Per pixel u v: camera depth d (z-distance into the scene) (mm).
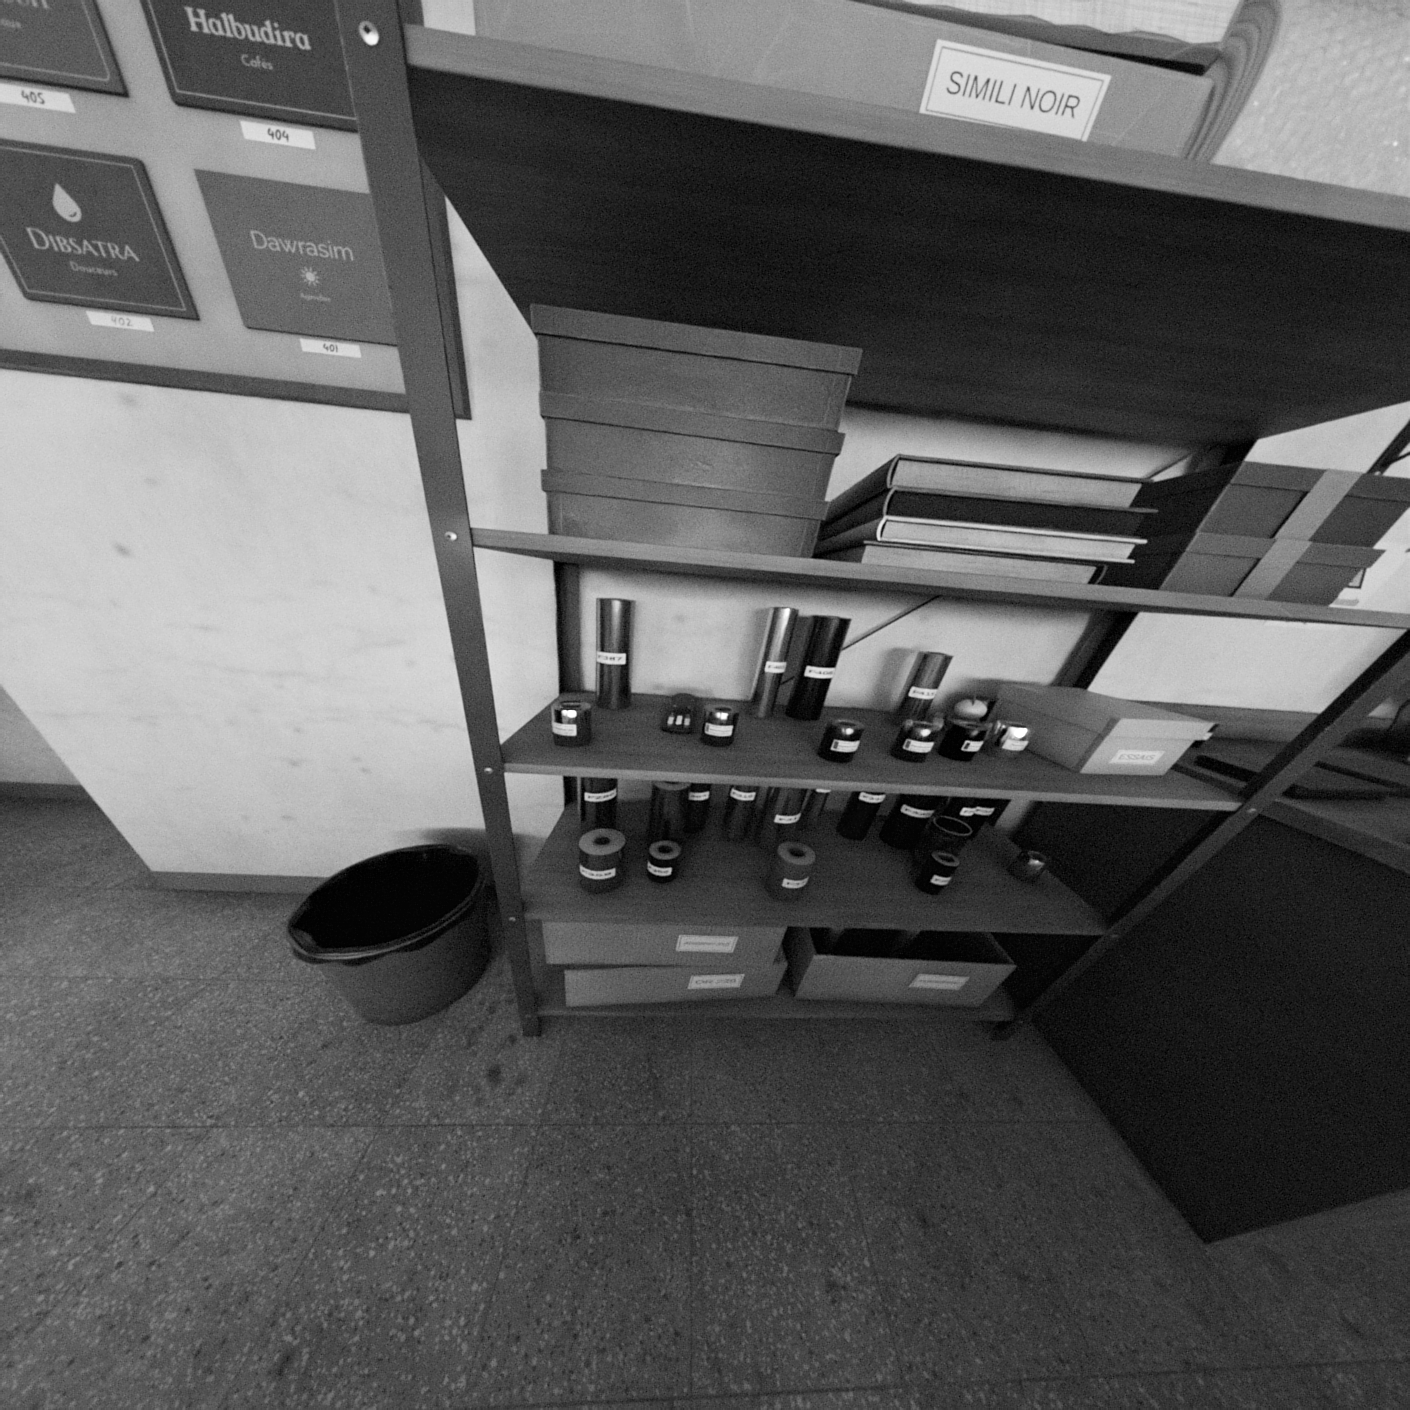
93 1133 615
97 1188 563
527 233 329
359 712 814
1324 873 531
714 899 661
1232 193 256
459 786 916
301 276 493
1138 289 332
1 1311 469
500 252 351
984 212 279
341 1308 490
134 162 445
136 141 441
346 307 508
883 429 600
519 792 930
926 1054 820
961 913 677
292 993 832
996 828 1032
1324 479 385
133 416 569
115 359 530
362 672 771
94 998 793
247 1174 588
